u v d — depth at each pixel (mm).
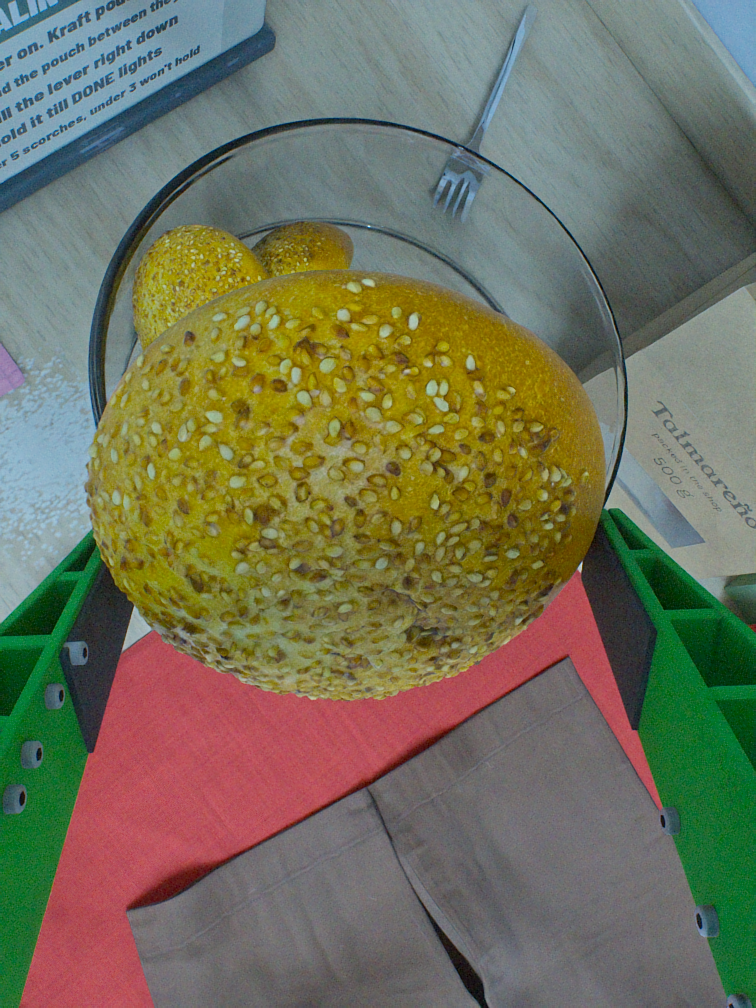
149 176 520
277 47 552
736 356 373
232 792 475
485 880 487
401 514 102
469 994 459
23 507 475
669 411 435
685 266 595
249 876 468
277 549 102
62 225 504
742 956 89
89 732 118
